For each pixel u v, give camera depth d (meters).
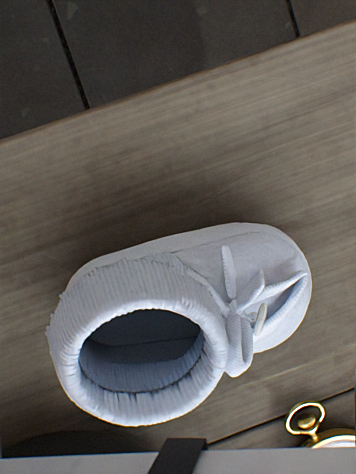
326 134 0.334
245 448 0.352
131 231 0.329
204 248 0.293
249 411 0.349
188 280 0.263
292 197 0.336
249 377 0.347
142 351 0.314
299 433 0.347
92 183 0.324
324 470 0.079
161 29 1.041
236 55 1.060
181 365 0.278
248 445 0.352
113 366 0.285
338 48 0.329
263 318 0.272
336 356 0.351
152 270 0.260
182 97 0.323
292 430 0.346
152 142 0.324
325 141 0.335
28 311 0.328
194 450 0.083
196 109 0.325
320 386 0.352
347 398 0.355
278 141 0.332
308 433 0.345
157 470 0.077
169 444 0.085
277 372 0.348
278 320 0.287
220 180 0.331
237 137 0.329
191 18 1.044
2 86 1.024
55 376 0.334
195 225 0.332
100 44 1.033
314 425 0.346
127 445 0.322
